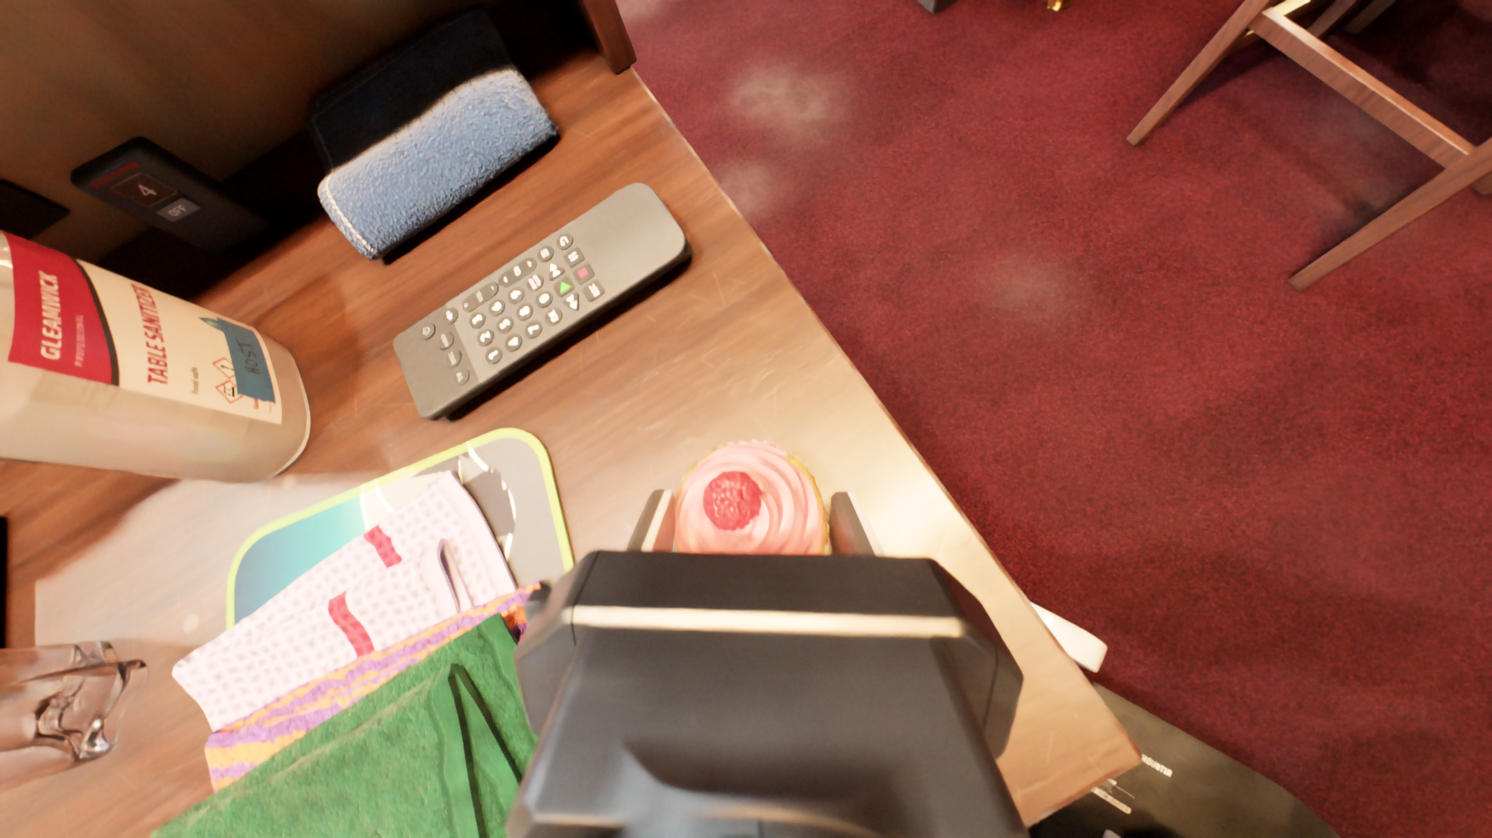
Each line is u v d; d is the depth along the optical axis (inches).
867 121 53.93
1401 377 37.76
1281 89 45.78
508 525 9.96
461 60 13.15
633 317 10.88
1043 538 39.56
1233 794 28.31
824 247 50.72
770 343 10.05
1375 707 32.96
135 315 9.32
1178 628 36.23
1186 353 41.21
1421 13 45.15
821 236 51.14
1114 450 40.29
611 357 10.71
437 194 12.05
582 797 3.16
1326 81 33.56
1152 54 49.37
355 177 11.80
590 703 3.77
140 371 8.84
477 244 12.38
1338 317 39.72
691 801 2.92
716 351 10.25
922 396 44.57
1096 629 37.20
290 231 13.92
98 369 8.28
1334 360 38.95
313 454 11.59
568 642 4.61
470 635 8.10
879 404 9.28
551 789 3.21
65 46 11.62
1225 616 35.88
